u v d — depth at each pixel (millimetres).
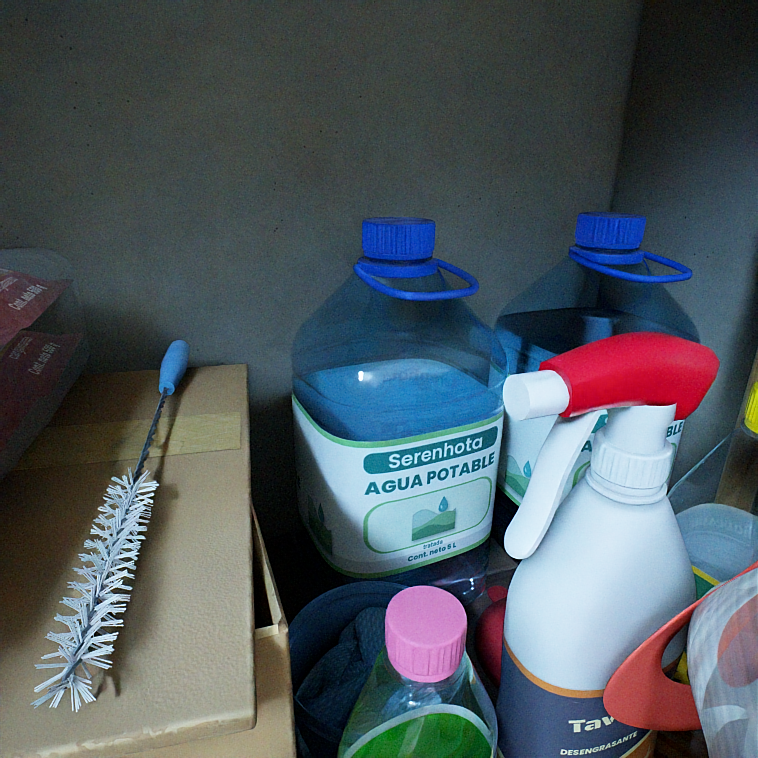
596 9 511
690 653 167
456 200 527
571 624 233
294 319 511
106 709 163
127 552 227
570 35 511
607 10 515
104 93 399
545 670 244
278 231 477
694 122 490
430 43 469
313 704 349
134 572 217
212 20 407
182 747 203
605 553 230
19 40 373
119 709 163
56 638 173
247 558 225
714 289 492
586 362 202
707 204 488
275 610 209
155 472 284
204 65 415
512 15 485
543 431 475
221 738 209
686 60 490
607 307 616
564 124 540
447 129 500
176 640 187
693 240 506
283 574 533
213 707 164
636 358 204
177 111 419
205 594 206
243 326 496
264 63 429
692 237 506
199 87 419
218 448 307
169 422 336
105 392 377
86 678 173
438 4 460
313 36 435
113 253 438
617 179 580
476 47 484
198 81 417
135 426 330
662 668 253
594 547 232
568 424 217
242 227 465
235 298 485
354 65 453
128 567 213
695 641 166
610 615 231
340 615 417
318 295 511
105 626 192
